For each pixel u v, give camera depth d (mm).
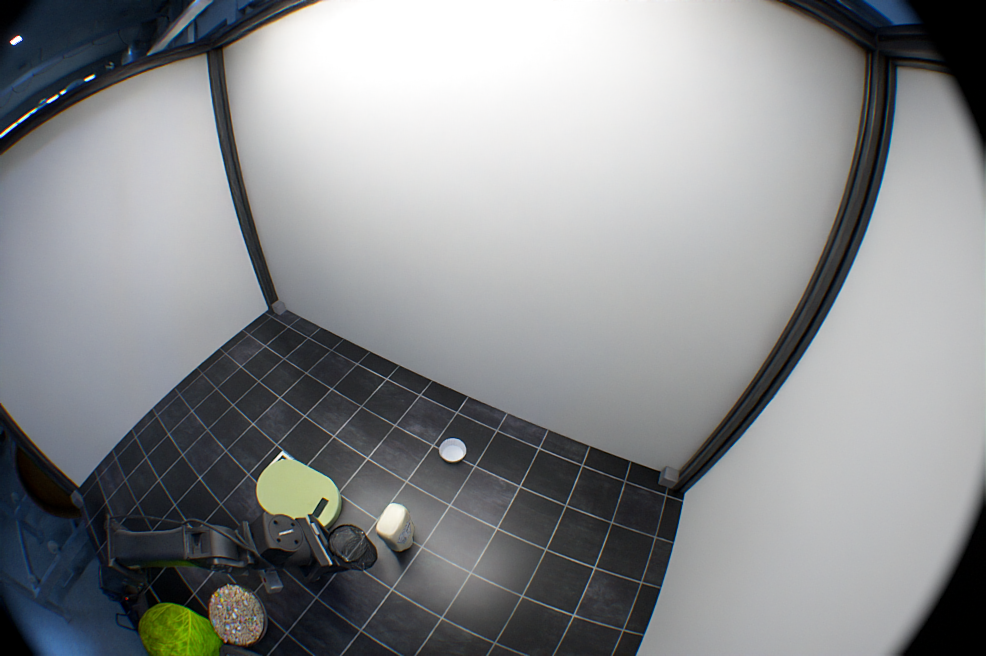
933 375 93
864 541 117
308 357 1051
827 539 176
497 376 842
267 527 380
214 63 634
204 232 890
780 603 188
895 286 173
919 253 125
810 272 352
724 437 552
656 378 615
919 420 101
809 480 263
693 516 580
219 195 892
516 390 838
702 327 510
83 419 582
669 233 461
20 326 349
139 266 710
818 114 231
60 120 304
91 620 505
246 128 775
